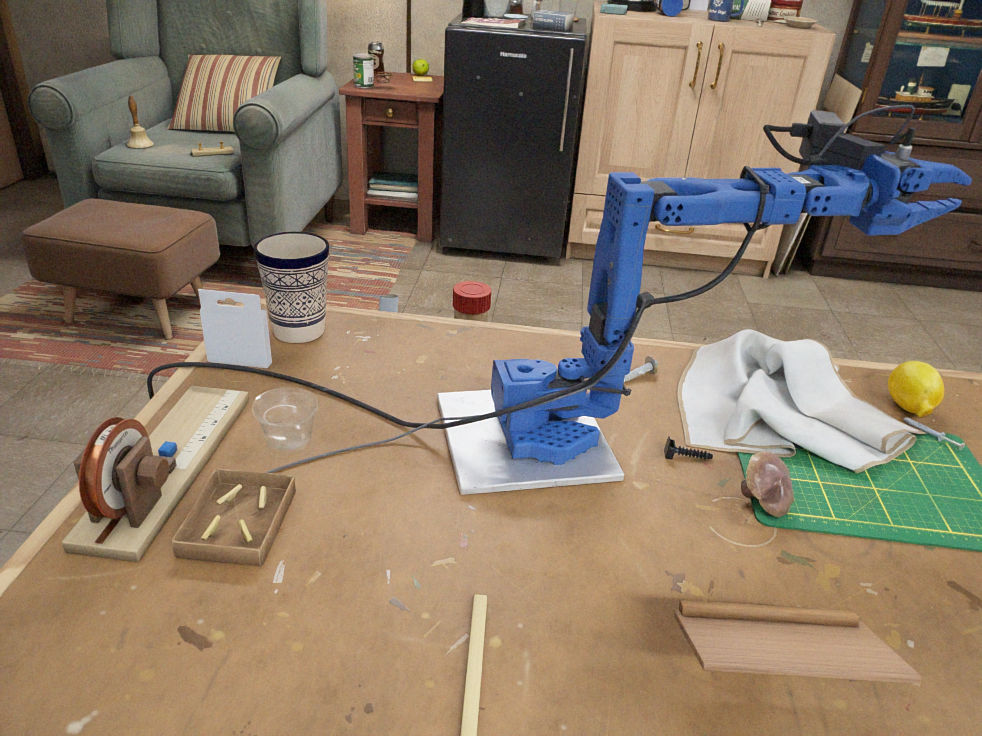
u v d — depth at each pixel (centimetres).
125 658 51.2
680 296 64.7
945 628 57.6
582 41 254.6
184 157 247.6
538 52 257.9
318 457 70.2
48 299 250.7
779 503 65.5
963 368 248.0
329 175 297.9
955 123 266.9
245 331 80.8
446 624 55.2
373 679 51.0
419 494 67.0
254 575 58.0
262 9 281.8
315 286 84.7
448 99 269.1
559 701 50.4
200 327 241.0
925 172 65.1
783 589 60.0
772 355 83.4
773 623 51.2
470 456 70.5
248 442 71.8
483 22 265.6
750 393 79.3
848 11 288.8
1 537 161.2
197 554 58.6
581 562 61.2
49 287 258.0
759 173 65.8
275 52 287.0
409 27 307.9
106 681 49.7
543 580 59.3
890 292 296.3
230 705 48.8
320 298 86.4
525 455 70.4
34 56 331.7
